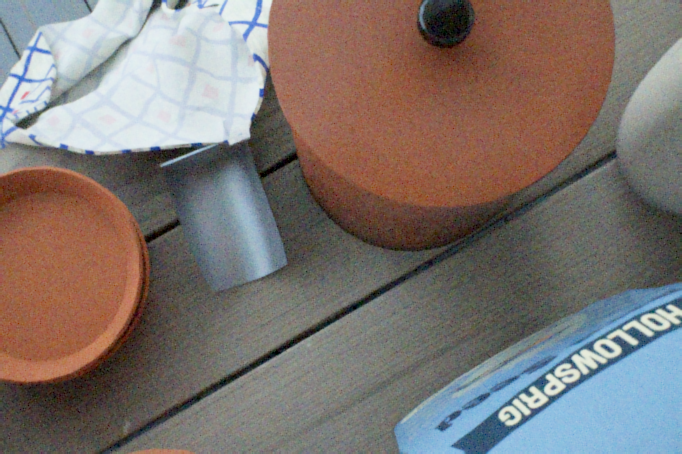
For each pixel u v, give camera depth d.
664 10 0.618
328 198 0.515
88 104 0.607
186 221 0.577
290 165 0.603
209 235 0.589
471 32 0.404
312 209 0.597
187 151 0.606
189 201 0.588
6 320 0.562
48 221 0.573
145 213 0.599
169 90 0.581
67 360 0.553
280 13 0.407
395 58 0.402
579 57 0.401
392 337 0.582
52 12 0.794
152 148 0.570
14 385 0.580
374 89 0.400
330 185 0.466
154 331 0.585
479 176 0.392
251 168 0.585
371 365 0.579
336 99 0.399
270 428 0.573
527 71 0.400
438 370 0.578
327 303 0.586
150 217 0.598
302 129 0.397
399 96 0.399
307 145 0.397
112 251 0.569
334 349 0.581
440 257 0.751
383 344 0.581
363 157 0.394
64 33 0.787
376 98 0.399
